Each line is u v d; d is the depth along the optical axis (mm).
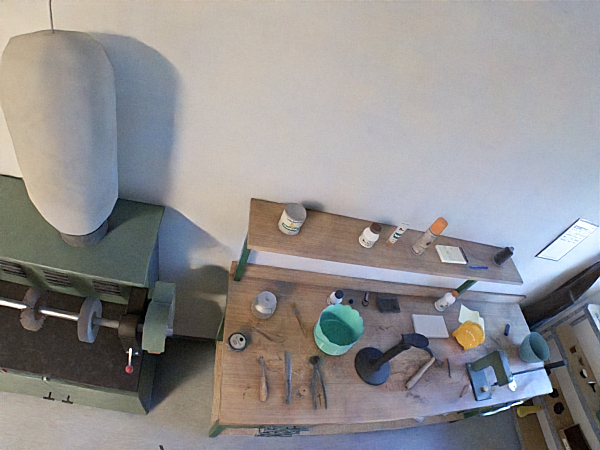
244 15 662
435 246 1255
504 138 966
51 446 1295
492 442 2146
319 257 1030
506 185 1131
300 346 1286
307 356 1267
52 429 1346
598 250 1591
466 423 2206
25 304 824
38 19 585
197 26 669
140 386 1225
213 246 1280
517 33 704
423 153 1000
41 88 466
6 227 787
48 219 690
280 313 1355
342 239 1104
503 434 2219
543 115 898
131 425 1534
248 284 1394
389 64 775
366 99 848
